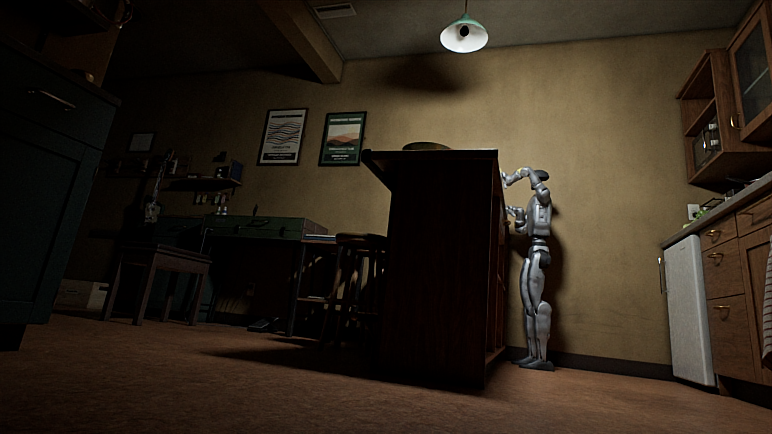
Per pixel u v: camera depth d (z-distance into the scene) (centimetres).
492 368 232.7
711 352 225.9
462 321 160.4
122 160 471.2
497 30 361.2
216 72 474.1
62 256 135.2
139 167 460.7
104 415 73.6
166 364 132.7
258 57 438.7
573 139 338.8
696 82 299.3
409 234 176.7
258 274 382.5
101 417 72.3
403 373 160.8
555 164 336.8
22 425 64.3
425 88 391.5
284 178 405.7
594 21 339.1
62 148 134.8
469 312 160.7
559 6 327.5
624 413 132.7
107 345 161.1
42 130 129.1
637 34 348.3
